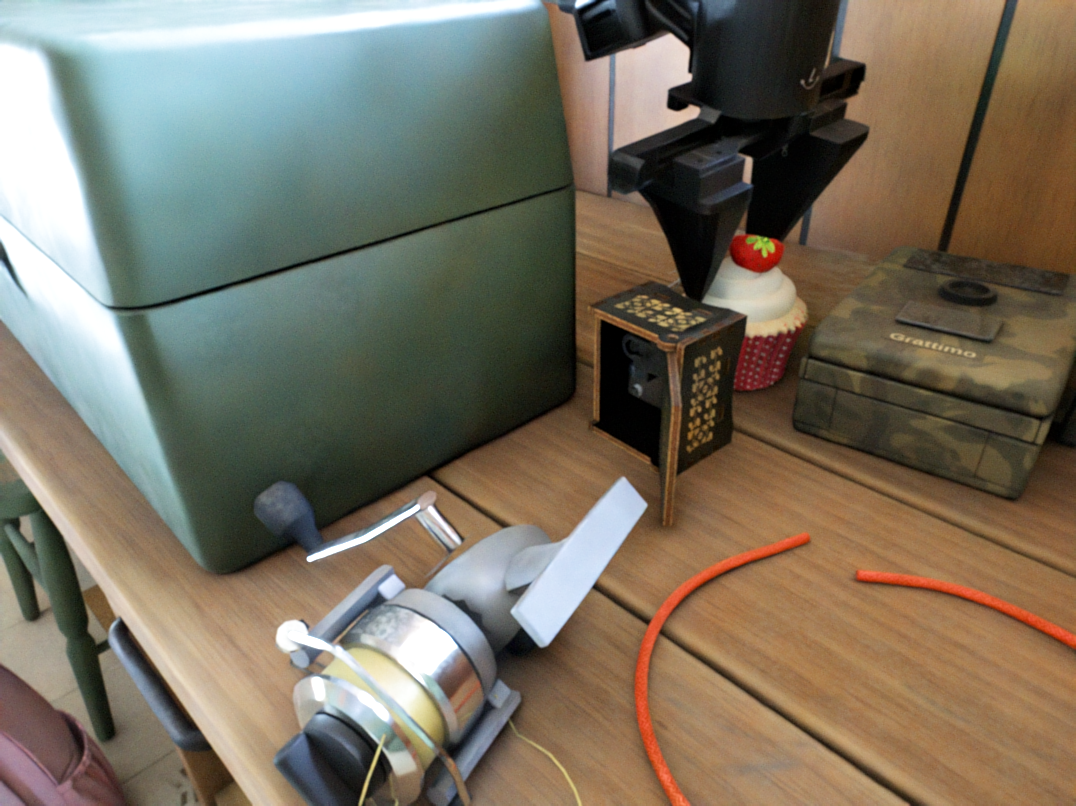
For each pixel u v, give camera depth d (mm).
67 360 347
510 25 297
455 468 357
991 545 304
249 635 274
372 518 327
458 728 212
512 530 260
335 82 256
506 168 315
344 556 307
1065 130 457
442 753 188
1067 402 355
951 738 233
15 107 245
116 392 284
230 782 825
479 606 233
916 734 235
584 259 583
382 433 321
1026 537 307
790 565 297
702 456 356
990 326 337
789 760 228
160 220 232
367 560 305
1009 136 477
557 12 686
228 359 261
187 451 265
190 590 294
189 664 264
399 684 204
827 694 247
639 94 658
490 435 368
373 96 267
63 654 1313
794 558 300
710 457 359
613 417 384
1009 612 272
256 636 273
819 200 580
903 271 401
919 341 332
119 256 230
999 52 465
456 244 310
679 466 345
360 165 271
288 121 249
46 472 362
